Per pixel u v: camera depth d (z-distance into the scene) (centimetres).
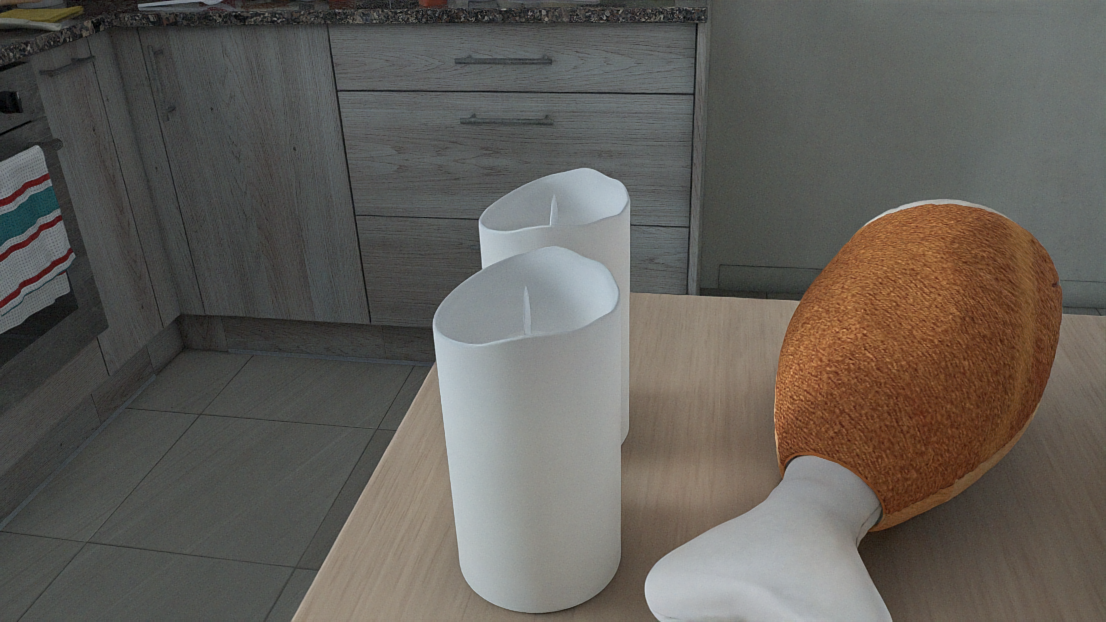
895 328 42.6
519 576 40.3
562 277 41.2
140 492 191.9
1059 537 44.4
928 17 221.6
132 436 210.4
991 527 45.2
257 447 205.0
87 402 207.4
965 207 48.3
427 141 197.4
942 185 240.6
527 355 34.8
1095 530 44.7
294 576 168.8
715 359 60.5
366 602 42.4
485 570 41.1
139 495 191.1
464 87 190.1
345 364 235.9
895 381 41.0
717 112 242.2
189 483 194.2
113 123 201.4
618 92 186.3
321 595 42.9
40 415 183.6
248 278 222.9
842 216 249.6
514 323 41.0
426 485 49.9
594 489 39.2
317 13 183.9
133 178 209.7
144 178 213.8
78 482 195.6
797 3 225.6
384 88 193.3
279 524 181.6
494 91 190.5
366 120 197.5
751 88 237.6
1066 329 62.3
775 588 35.8
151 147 210.2
